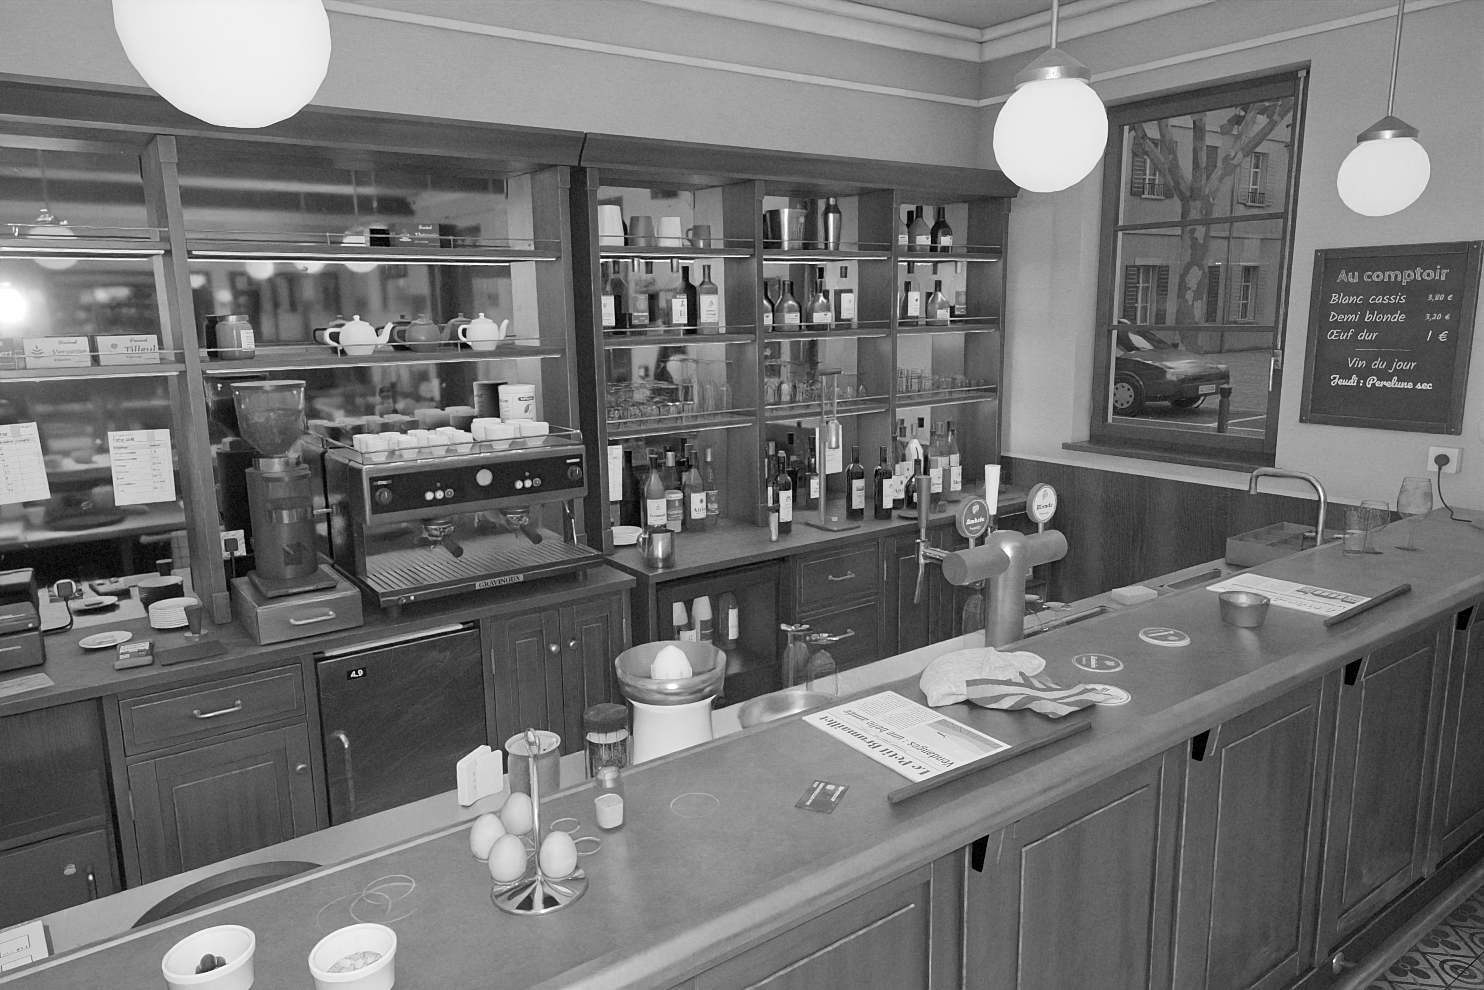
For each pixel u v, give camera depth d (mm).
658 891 1210
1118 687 1816
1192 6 3801
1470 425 3261
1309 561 2648
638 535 3487
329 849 1693
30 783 2853
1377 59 3352
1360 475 3542
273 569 2823
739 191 3801
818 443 4362
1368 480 3523
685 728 1736
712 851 1295
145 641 2652
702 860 1275
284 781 2723
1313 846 2401
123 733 2474
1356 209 2509
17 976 1082
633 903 1187
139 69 963
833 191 4164
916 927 1581
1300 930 2426
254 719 2647
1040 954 1786
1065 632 2117
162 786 2549
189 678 2542
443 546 3132
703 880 1231
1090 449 4385
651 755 1747
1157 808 1964
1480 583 2420
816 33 4063
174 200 2645
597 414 3467
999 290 4613
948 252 4463
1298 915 2424
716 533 3856
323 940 1057
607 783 1338
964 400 4575
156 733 2513
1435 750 2784
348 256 2938
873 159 3946
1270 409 3854
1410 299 3341
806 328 4142
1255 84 3804
